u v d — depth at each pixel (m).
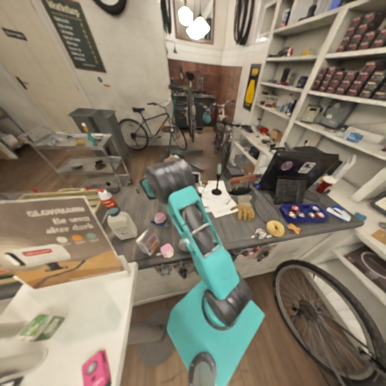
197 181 1.080
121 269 0.397
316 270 0.949
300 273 1.575
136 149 3.385
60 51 2.384
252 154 2.408
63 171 1.781
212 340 0.473
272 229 0.822
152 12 2.317
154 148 3.580
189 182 0.330
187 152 3.582
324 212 0.956
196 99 4.258
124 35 2.402
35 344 0.313
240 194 1.081
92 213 0.295
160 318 1.183
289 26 1.715
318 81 1.457
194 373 0.380
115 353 0.308
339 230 0.947
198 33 3.520
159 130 3.246
